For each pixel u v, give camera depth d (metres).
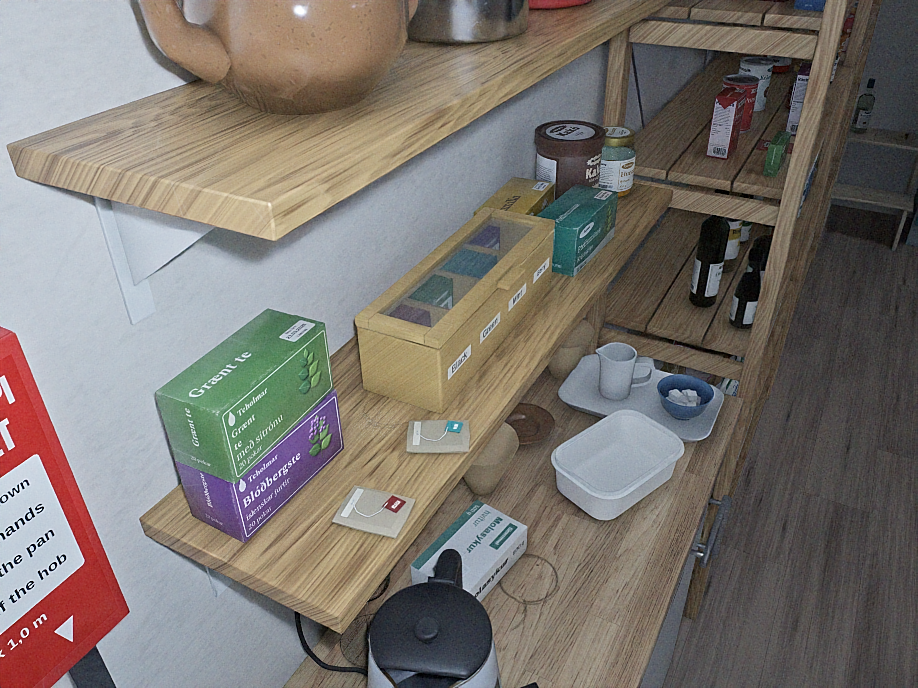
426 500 0.661
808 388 2.856
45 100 0.484
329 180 0.419
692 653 1.939
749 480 2.456
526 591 1.025
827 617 2.019
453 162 0.994
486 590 1.013
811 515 2.323
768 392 2.783
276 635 0.901
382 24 0.469
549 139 1.065
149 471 0.649
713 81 2.024
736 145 1.567
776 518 2.317
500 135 1.100
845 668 1.893
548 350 0.853
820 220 3.567
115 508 0.625
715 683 1.868
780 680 1.870
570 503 1.160
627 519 1.130
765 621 2.013
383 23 0.470
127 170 0.423
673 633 1.609
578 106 1.358
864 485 2.425
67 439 0.565
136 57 0.535
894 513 2.322
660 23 1.327
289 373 0.613
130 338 0.594
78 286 0.541
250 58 0.453
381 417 0.758
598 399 1.364
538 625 0.981
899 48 3.744
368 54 0.471
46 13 0.469
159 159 0.437
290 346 0.614
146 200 0.426
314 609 0.575
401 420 0.753
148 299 0.595
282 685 0.944
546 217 0.985
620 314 1.728
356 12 0.452
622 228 1.111
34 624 0.518
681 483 1.191
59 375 0.545
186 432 0.575
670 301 1.772
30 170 0.467
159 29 0.428
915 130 3.888
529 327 0.891
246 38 0.446
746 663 1.912
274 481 0.636
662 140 1.637
